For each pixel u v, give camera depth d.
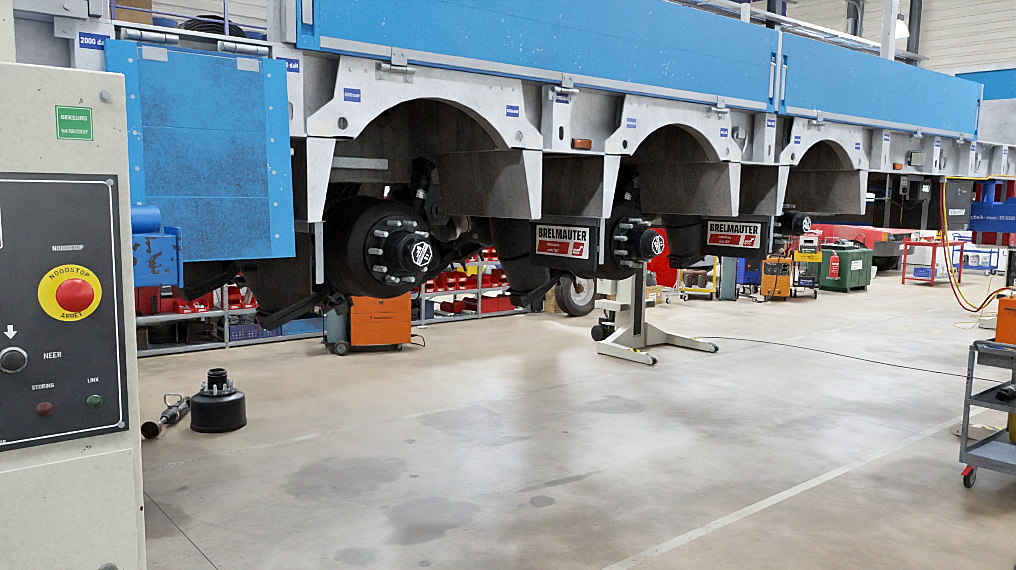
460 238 4.913
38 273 0.931
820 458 5.429
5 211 0.903
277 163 2.342
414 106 3.461
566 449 5.535
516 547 4.001
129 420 1.019
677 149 4.043
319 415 6.266
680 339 9.300
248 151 2.283
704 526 4.288
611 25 3.215
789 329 10.626
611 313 9.405
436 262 4.811
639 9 3.312
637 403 6.773
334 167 3.196
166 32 2.165
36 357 0.939
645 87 3.386
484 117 2.885
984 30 19.462
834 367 8.316
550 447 5.572
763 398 7.005
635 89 3.347
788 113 4.125
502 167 3.146
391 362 8.221
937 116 5.296
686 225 4.797
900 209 5.833
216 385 5.857
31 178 0.916
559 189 3.634
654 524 4.305
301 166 2.669
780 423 6.246
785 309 12.479
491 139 3.064
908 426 6.218
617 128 3.460
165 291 9.806
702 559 3.901
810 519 4.403
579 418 6.297
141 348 8.305
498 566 3.795
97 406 0.983
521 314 11.552
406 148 3.548
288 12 2.339
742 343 9.575
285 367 7.915
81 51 2.027
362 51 2.507
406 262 2.898
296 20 2.361
